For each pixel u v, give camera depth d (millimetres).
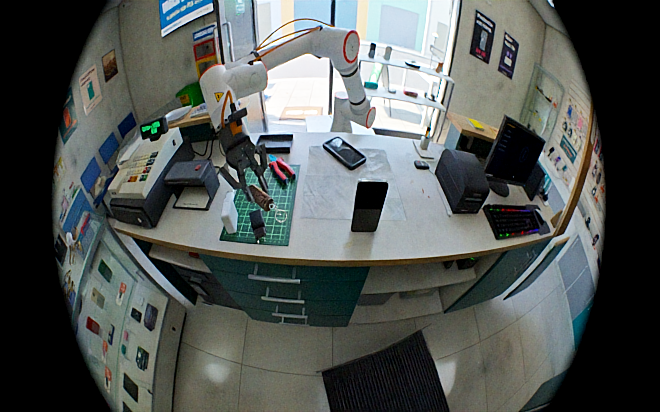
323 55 668
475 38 1531
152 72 1711
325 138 834
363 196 454
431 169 736
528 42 1172
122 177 453
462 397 755
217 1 859
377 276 841
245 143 440
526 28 1040
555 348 565
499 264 663
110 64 1040
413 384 762
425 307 1122
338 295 723
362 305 1145
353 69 709
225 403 766
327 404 851
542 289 1080
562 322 688
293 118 2853
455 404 737
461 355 956
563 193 1100
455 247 508
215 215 558
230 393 818
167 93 2001
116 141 1601
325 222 560
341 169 705
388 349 984
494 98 1999
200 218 547
